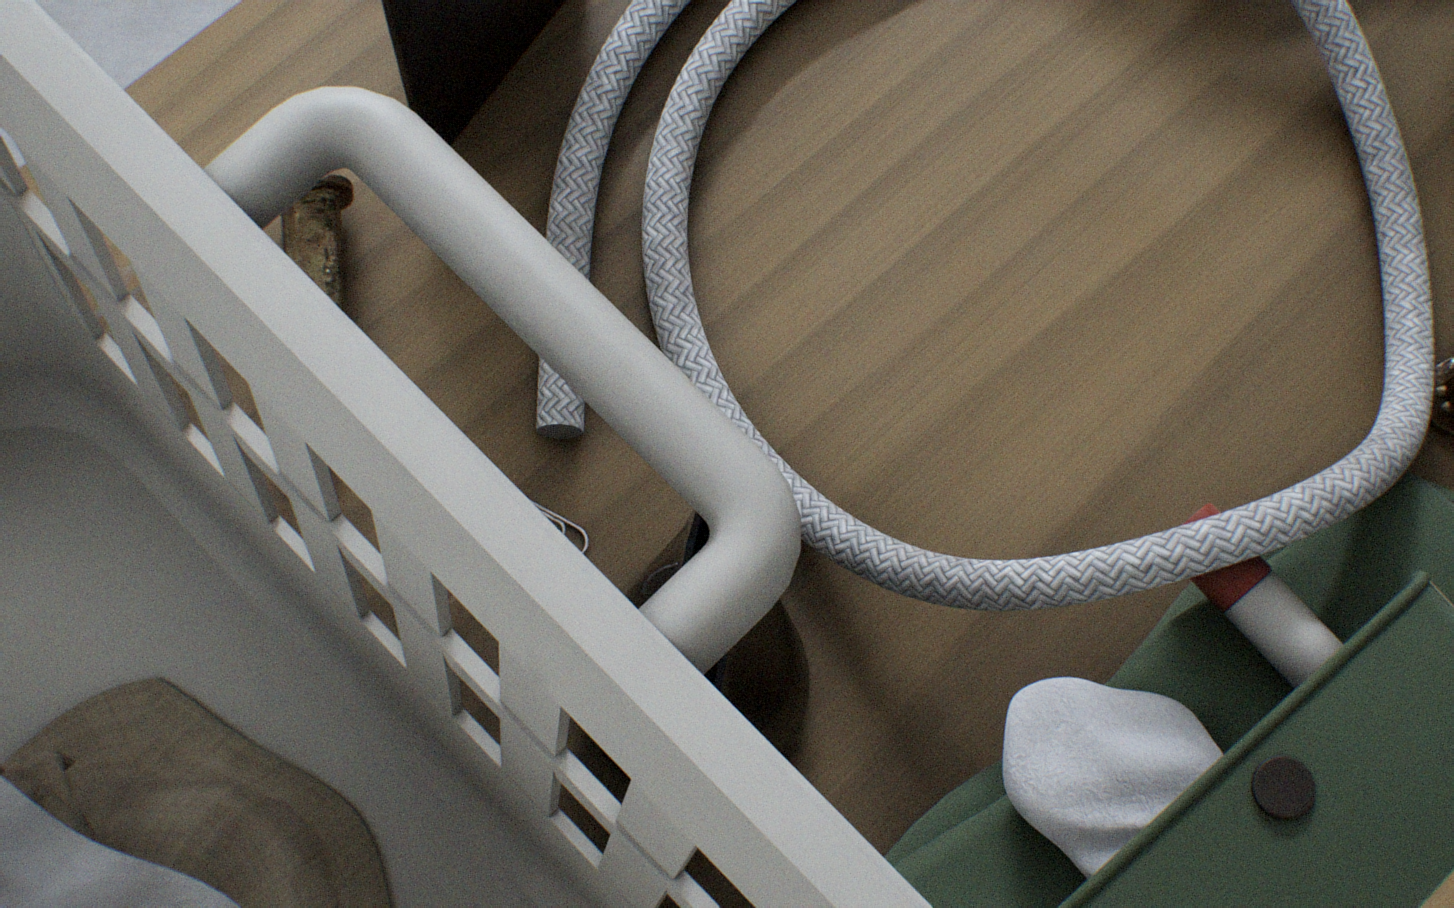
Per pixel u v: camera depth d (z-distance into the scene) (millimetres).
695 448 298
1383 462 460
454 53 495
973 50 546
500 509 292
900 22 547
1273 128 542
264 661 480
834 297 521
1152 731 444
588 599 288
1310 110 545
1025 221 530
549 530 292
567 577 289
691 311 506
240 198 309
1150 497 508
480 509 291
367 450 311
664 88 538
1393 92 548
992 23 548
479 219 307
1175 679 460
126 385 464
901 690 489
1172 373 519
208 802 449
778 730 460
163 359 394
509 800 450
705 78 525
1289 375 520
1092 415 514
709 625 291
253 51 535
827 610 495
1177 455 512
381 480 317
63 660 478
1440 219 536
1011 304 523
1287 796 429
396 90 534
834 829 279
